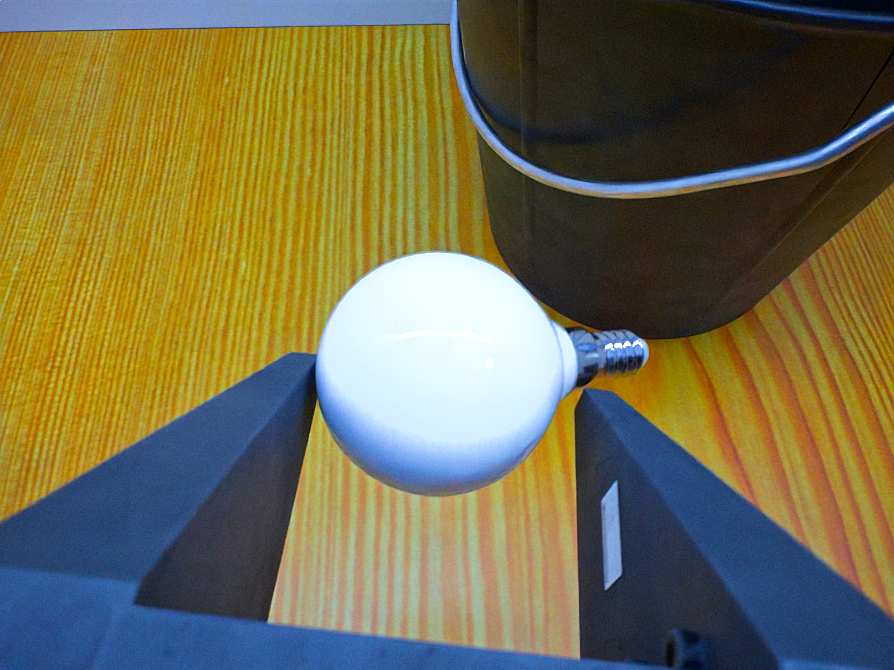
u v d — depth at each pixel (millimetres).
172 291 475
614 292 407
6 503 401
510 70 309
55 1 589
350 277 481
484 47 320
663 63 248
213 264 486
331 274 482
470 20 323
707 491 106
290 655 58
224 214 509
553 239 392
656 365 447
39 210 511
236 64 591
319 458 415
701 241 339
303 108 564
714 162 284
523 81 301
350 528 394
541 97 303
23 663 60
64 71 587
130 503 79
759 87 244
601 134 296
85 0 589
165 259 488
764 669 68
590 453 146
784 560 86
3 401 434
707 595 82
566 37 264
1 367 446
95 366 446
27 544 69
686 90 254
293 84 578
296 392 134
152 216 508
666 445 125
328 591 377
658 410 431
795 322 463
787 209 312
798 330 460
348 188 521
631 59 253
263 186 522
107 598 64
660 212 324
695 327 442
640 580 106
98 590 64
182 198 516
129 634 58
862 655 68
